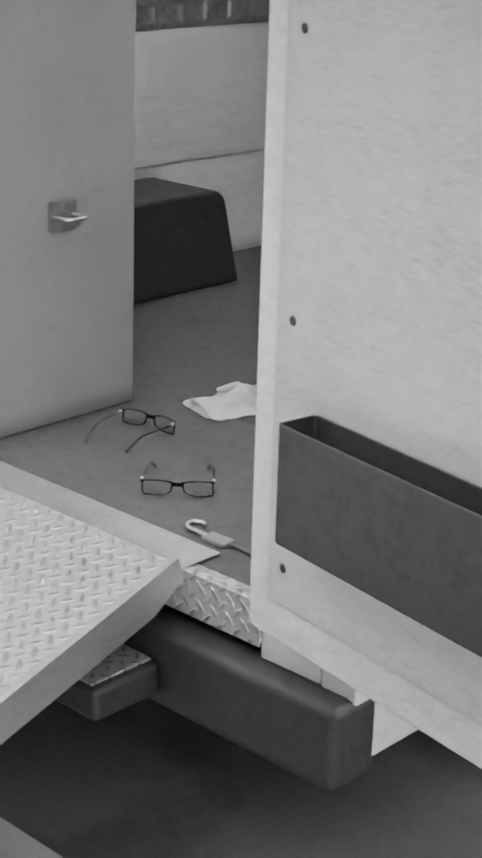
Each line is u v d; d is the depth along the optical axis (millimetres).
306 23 2108
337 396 2197
